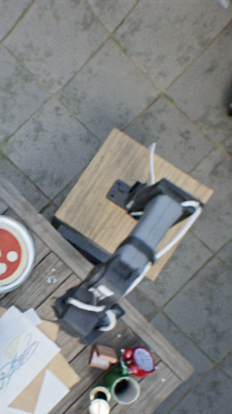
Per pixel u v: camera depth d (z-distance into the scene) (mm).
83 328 559
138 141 1745
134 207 659
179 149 1743
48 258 976
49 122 1749
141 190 827
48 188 1734
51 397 955
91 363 939
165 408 1688
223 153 1742
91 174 1019
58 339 967
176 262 1718
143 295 1712
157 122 1749
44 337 955
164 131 1747
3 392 949
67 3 1773
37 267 975
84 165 1739
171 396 1690
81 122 1751
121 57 1762
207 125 1747
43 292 972
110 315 574
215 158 1741
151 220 560
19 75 1760
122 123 1749
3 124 1748
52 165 1739
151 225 557
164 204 570
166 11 1769
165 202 571
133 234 554
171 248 1010
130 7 1770
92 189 1017
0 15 1771
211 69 1758
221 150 1742
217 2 1768
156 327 1705
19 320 960
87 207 1015
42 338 956
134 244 538
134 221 1013
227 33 1763
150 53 1763
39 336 956
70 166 1739
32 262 970
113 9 1770
